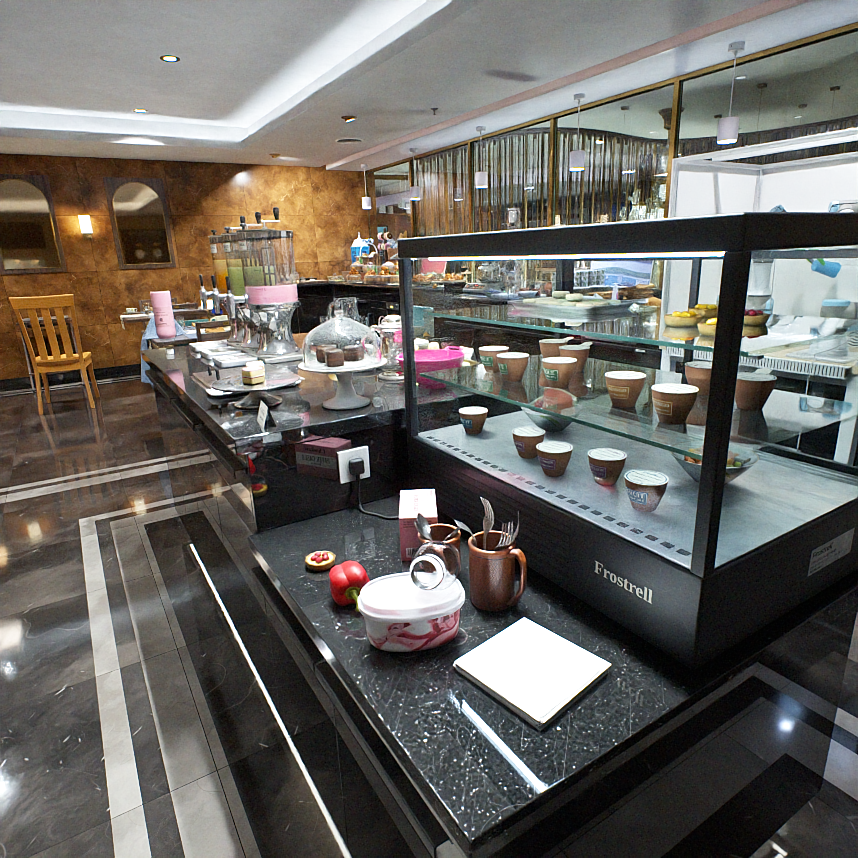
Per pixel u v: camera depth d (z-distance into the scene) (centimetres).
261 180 745.1
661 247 78.8
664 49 350.9
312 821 139.4
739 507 103.7
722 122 353.0
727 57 368.2
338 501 149.9
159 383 236.3
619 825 86.4
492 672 88.5
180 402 203.3
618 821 86.0
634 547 92.7
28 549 278.6
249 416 150.2
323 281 773.7
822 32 329.2
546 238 96.6
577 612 104.9
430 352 183.3
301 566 124.0
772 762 112.4
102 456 409.2
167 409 245.3
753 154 250.6
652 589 91.1
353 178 807.5
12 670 195.4
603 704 83.7
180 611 224.8
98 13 334.9
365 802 105.0
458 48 342.5
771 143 218.6
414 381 146.8
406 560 124.5
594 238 88.2
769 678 102.8
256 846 133.9
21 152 604.9
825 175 264.5
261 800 145.3
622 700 84.3
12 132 530.2
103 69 431.7
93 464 393.5
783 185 279.7
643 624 94.0
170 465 274.8
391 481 157.2
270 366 209.7
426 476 146.9
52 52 393.4
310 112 481.9
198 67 435.1
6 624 220.7
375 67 372.0
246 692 181.6
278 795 146.4
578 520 102.6
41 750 162.7
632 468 123.6
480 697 85.8
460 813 68.3
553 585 113.5
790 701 110.2
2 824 141.5
